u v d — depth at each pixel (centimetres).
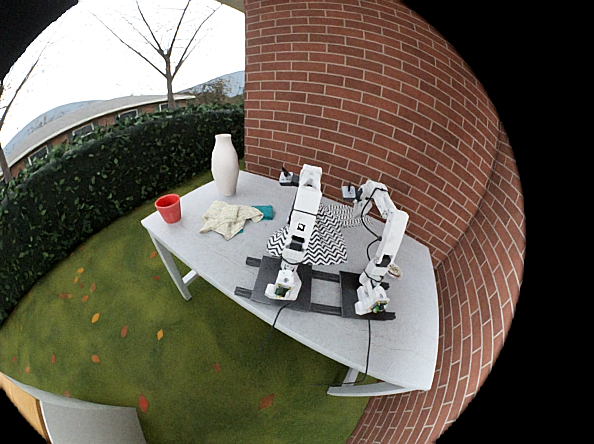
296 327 37.6
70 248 151.5
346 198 45.1
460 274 37.2
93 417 23.2
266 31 50.1
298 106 76.4
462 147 24.4
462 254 39.3
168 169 231.7
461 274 36.3
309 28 38.2
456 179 35.7
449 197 43.4
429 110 30.5
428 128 36.7
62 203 125.8
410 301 37.1
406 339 28.3
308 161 94.2
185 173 274.6
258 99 86.4
